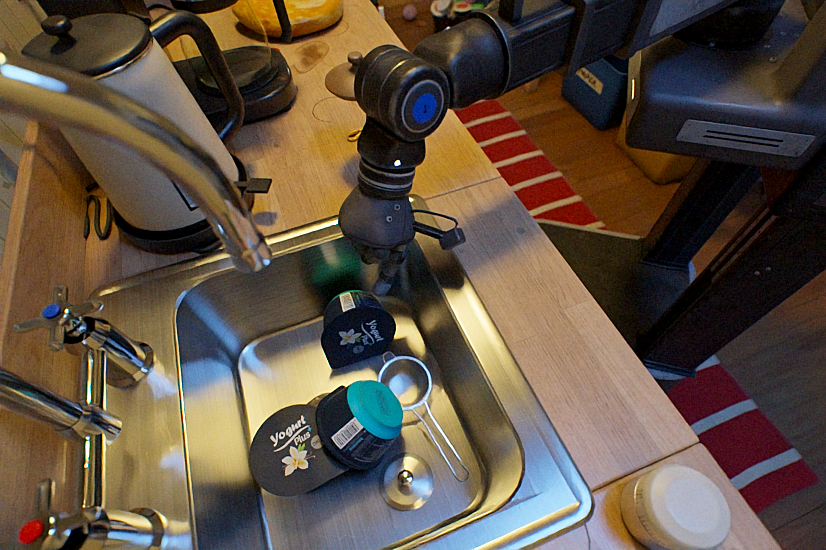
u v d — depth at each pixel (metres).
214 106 0.662
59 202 0.540
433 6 2.415
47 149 0.555
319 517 0.516
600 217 1.751
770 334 1.440
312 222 0.571
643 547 0.360
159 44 0.458
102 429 0.362
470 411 0.531
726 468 1.214
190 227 0.531
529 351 0.461
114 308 0.509
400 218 0.463
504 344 0.463
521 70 0.438
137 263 0.548
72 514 0.286
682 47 0.634
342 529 0.508
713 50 0.627
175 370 0.462
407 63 0.369
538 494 0.383
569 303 0.492
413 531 0.504
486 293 0.504
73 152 0.620
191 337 0.523
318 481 0.482
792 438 1.256
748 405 1.308
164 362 0.468
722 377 1.360
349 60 0.523
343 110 0.711
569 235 1.375
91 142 0.432
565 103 2.179
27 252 0.449
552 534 0.364
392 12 2.769
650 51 0.636
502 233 0.553
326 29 0.862
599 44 0.471
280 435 0.512
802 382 1.346
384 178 0.430
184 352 0.490
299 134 0.680
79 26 0.418
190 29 0.478
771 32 0.644
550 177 1.883
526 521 0.371
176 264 0.540
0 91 0.155
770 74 0.582
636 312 1.213
